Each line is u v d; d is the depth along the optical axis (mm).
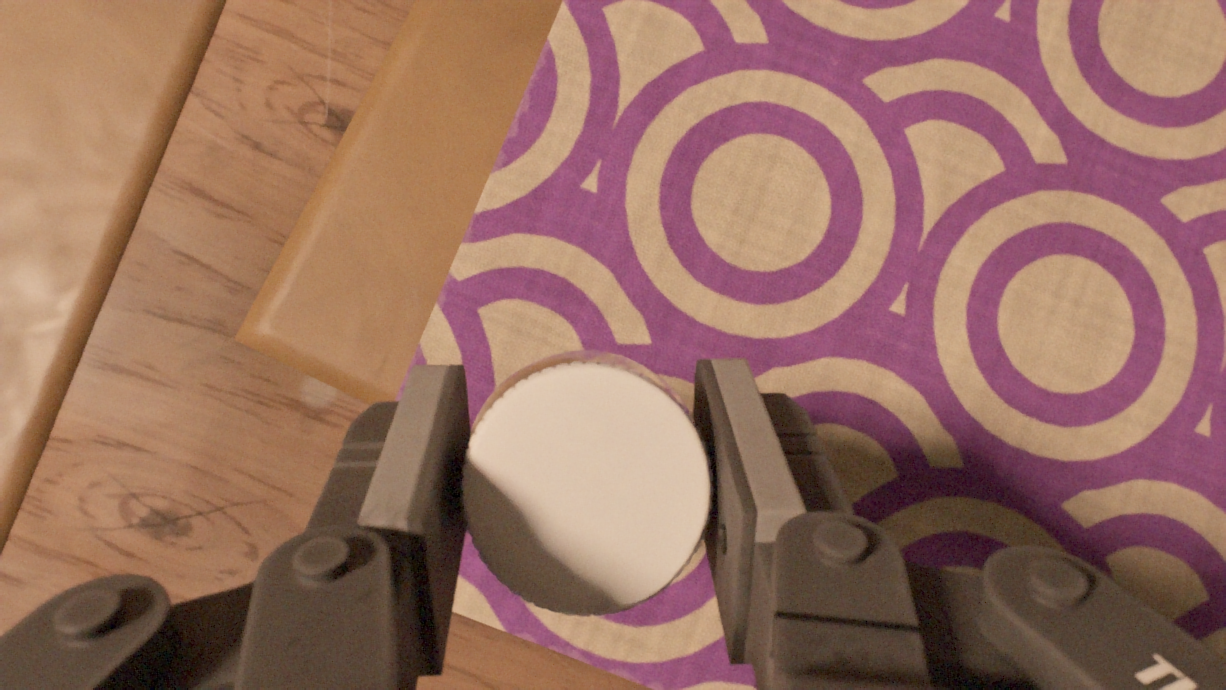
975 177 201
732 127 199
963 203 200
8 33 195
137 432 188
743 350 194
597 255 195
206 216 193
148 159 194
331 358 192
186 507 187
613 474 103
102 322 190
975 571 192
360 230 195
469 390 190
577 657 186
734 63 201
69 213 192
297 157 196
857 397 195
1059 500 195
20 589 184
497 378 191
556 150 196
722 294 195
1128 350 199
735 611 95
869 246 198
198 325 191
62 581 184
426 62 199
